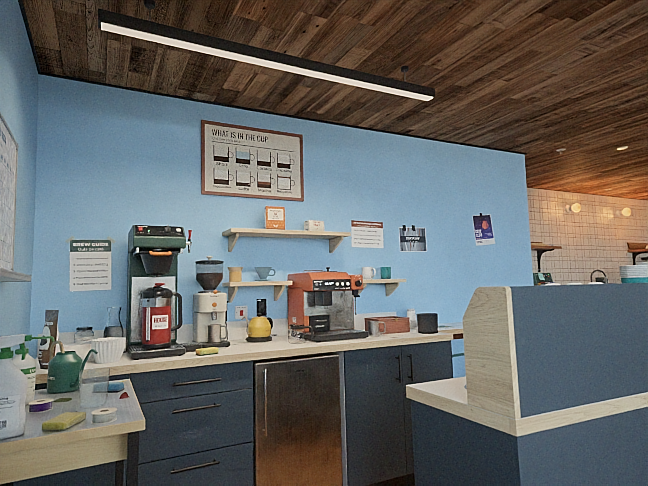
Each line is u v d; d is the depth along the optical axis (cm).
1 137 155.1
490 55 251.8
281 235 303.6
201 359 222.1
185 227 287.3
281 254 315.7
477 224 405.9
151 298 232.2
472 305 124.3
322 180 336.8
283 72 263.3
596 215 667.7
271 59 219.2
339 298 296.0
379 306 349.2
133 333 246.6
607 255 670.0
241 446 229.0
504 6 207.7
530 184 588.0
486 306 119.9
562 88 297.7
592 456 122.5
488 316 119.2
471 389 124.1
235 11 205.2
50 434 122.8
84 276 258.6
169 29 197.9
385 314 349.3
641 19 223.0
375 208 356.5
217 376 226.8
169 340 236.5
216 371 226.8
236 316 295.6
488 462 118.6
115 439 138.0
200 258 289.7
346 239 341.4
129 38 225.8
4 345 123.3
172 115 290.6
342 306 296.5
